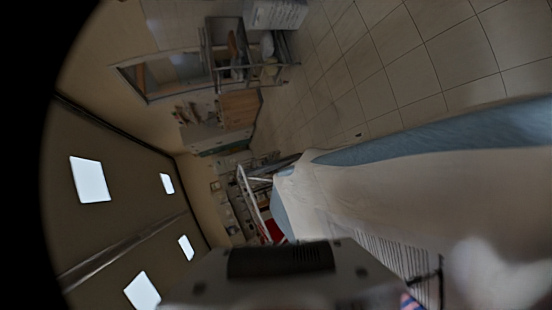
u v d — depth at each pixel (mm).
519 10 272
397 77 876
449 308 114
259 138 4123
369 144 142
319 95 1543
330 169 198
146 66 2994
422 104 826
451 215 96
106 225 1085
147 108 1770
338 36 1070
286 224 547
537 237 52
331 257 80
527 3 233
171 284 1966
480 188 75
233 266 68
